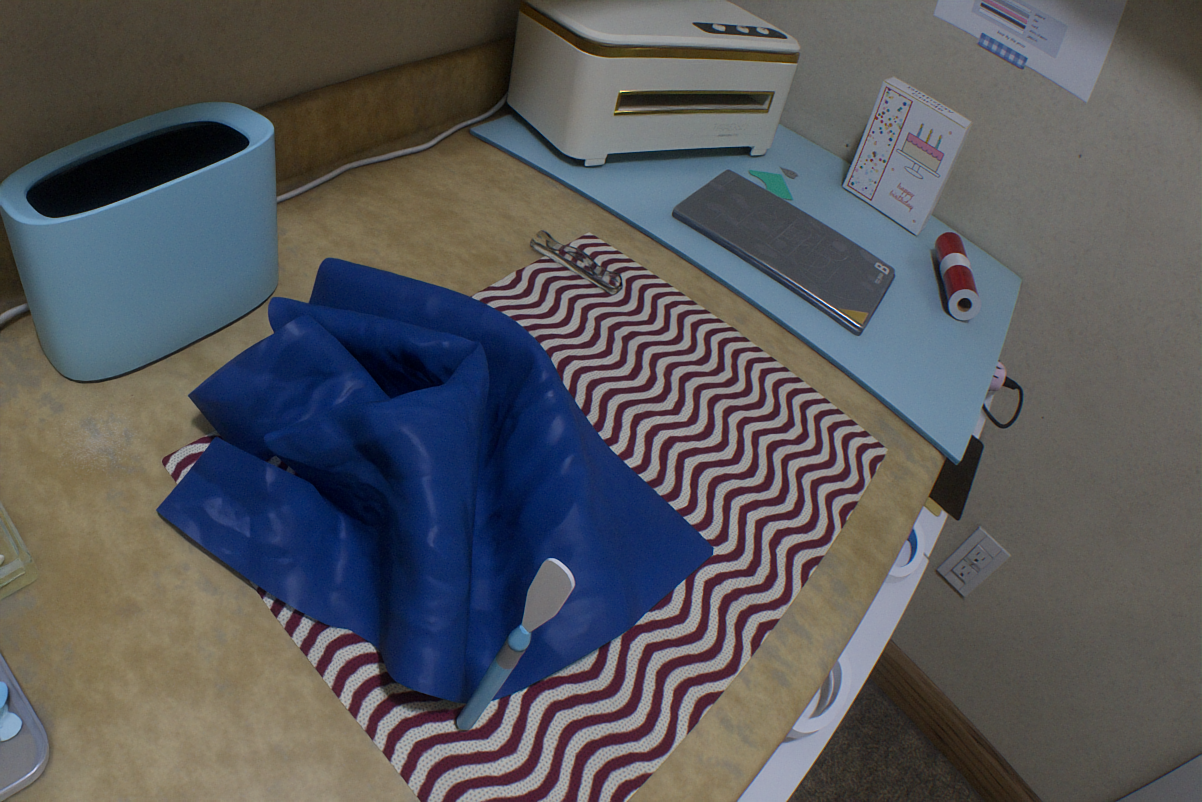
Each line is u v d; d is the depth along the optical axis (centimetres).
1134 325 40.8
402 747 34.0
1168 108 29.6
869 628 43.9
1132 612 44.9
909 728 82.7
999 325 49.0
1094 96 37.8
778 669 33.2
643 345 52.1
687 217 61.7
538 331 54.1
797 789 82.1
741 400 47.2
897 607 44.4
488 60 75.2
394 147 75.4
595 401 48.6
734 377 48.8
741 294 55.0
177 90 60.5
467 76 75.1
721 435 45.1
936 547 75.6
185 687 37.6
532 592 24.5
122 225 45.8
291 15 61.4
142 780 34.1
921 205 57.7
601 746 32.3
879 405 45.2
